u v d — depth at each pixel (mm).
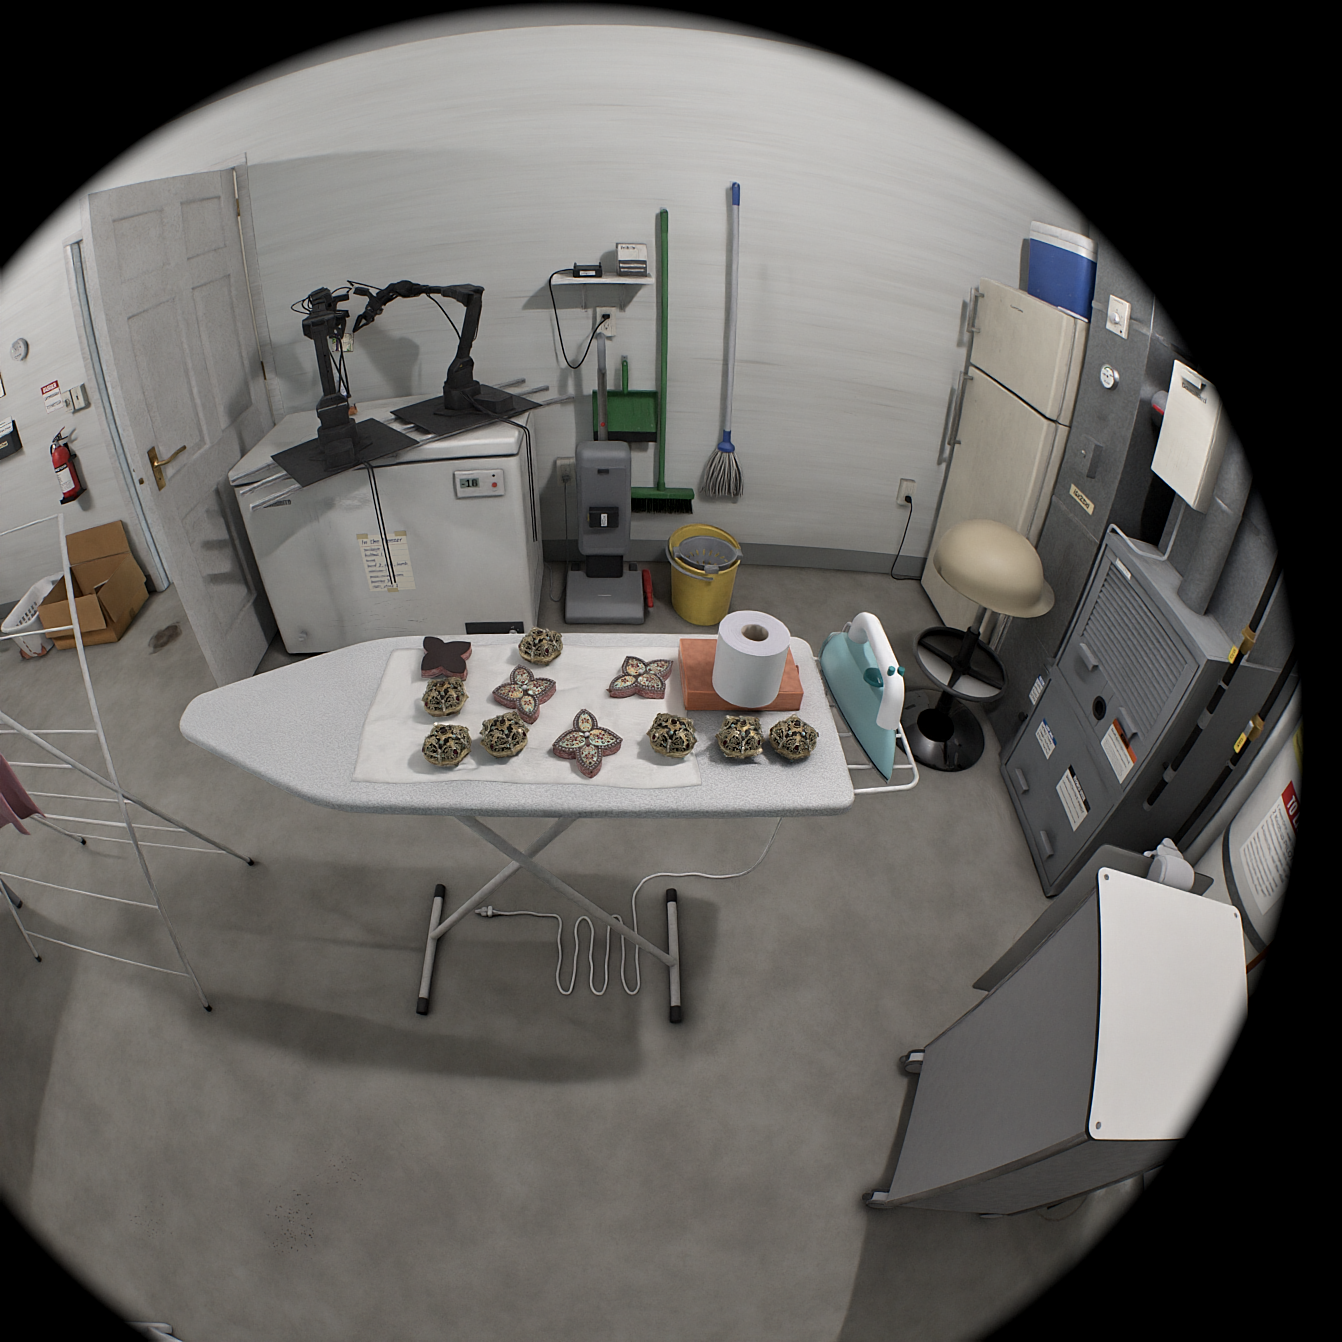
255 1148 1297
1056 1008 789
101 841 1951
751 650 920
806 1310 980
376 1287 1067
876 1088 1369
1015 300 1489
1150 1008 604
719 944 1695
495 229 1863
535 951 1706
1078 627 1520
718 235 1838
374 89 1352
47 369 2025
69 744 2294
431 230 1856
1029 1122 702
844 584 2794
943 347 2018
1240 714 1047
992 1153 765
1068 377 1409
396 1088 1443
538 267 1982
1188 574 1054
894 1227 1095
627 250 1816
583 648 1148
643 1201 1236
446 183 1709
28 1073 1315
